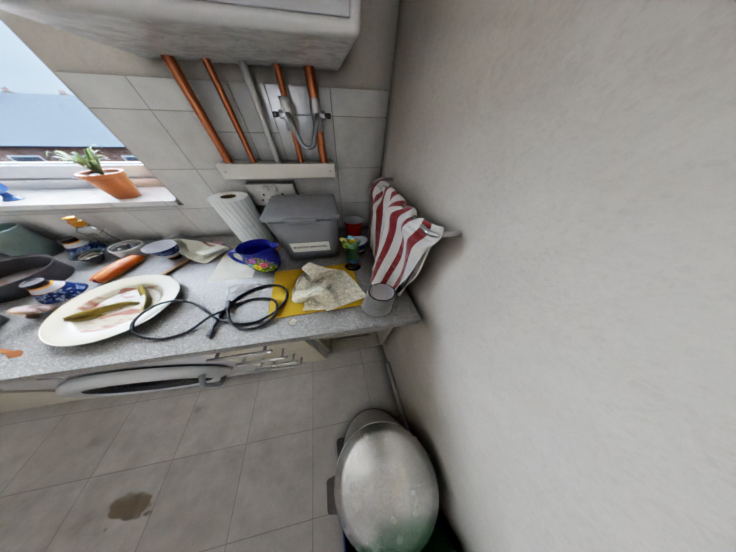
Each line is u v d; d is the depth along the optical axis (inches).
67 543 24.77
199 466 30.46
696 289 4.05
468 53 8.67
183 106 16.30
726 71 3.41
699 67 3.64
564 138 5.80
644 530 5.47
